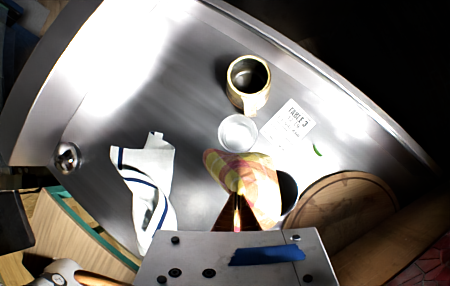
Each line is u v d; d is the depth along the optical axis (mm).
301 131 551
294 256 145
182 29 580
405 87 1411
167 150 532
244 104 485
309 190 523
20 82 411
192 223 539
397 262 310
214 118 559
